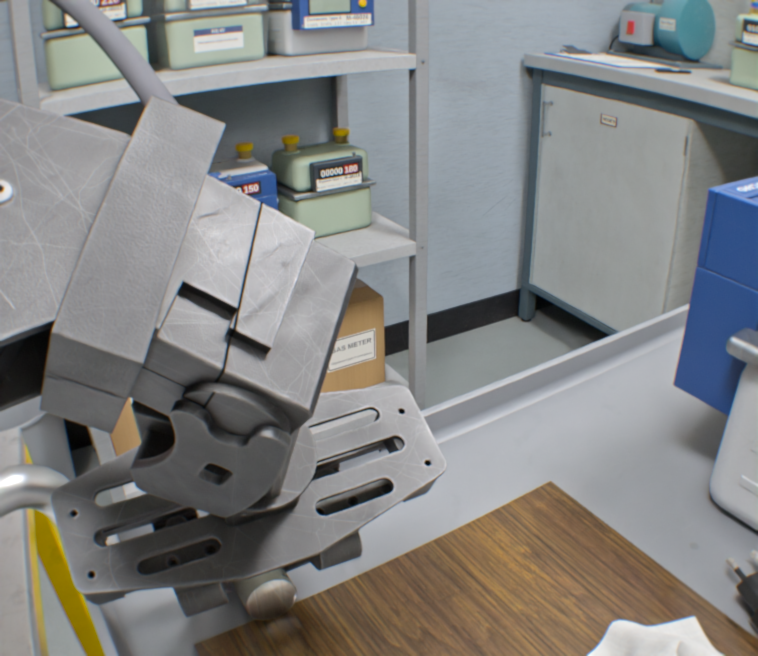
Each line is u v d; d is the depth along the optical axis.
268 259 0.157
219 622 0.322
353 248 1.513
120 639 0.307
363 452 0.290
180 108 0.152
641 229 1.789
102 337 0.127
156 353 0.143
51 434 1.433
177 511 0.259
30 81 0.992
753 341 0.330
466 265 2.200
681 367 0.390
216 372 0.143
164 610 0.327
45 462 1.432
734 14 1.852
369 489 0.278
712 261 0.351
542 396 0.497
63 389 0.143
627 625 0.297
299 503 0.254
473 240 2.172
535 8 1.917
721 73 1.809
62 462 1.491
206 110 1.575
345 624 0.321
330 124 1.758
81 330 0.125
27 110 0.141
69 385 0.141
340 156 1.512
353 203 1.575
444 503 0.401
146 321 0.132
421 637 0.313
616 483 0.410
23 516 0.447
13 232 0.127
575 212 1.997
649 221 1.756
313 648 0.307
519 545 0.366
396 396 0.287
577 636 0.309
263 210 0.162
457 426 0.462
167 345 0.139
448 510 0.395
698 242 1.745
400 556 0.361
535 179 2.111
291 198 1.519
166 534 0.237
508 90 1.997
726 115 1.451
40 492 0.294
